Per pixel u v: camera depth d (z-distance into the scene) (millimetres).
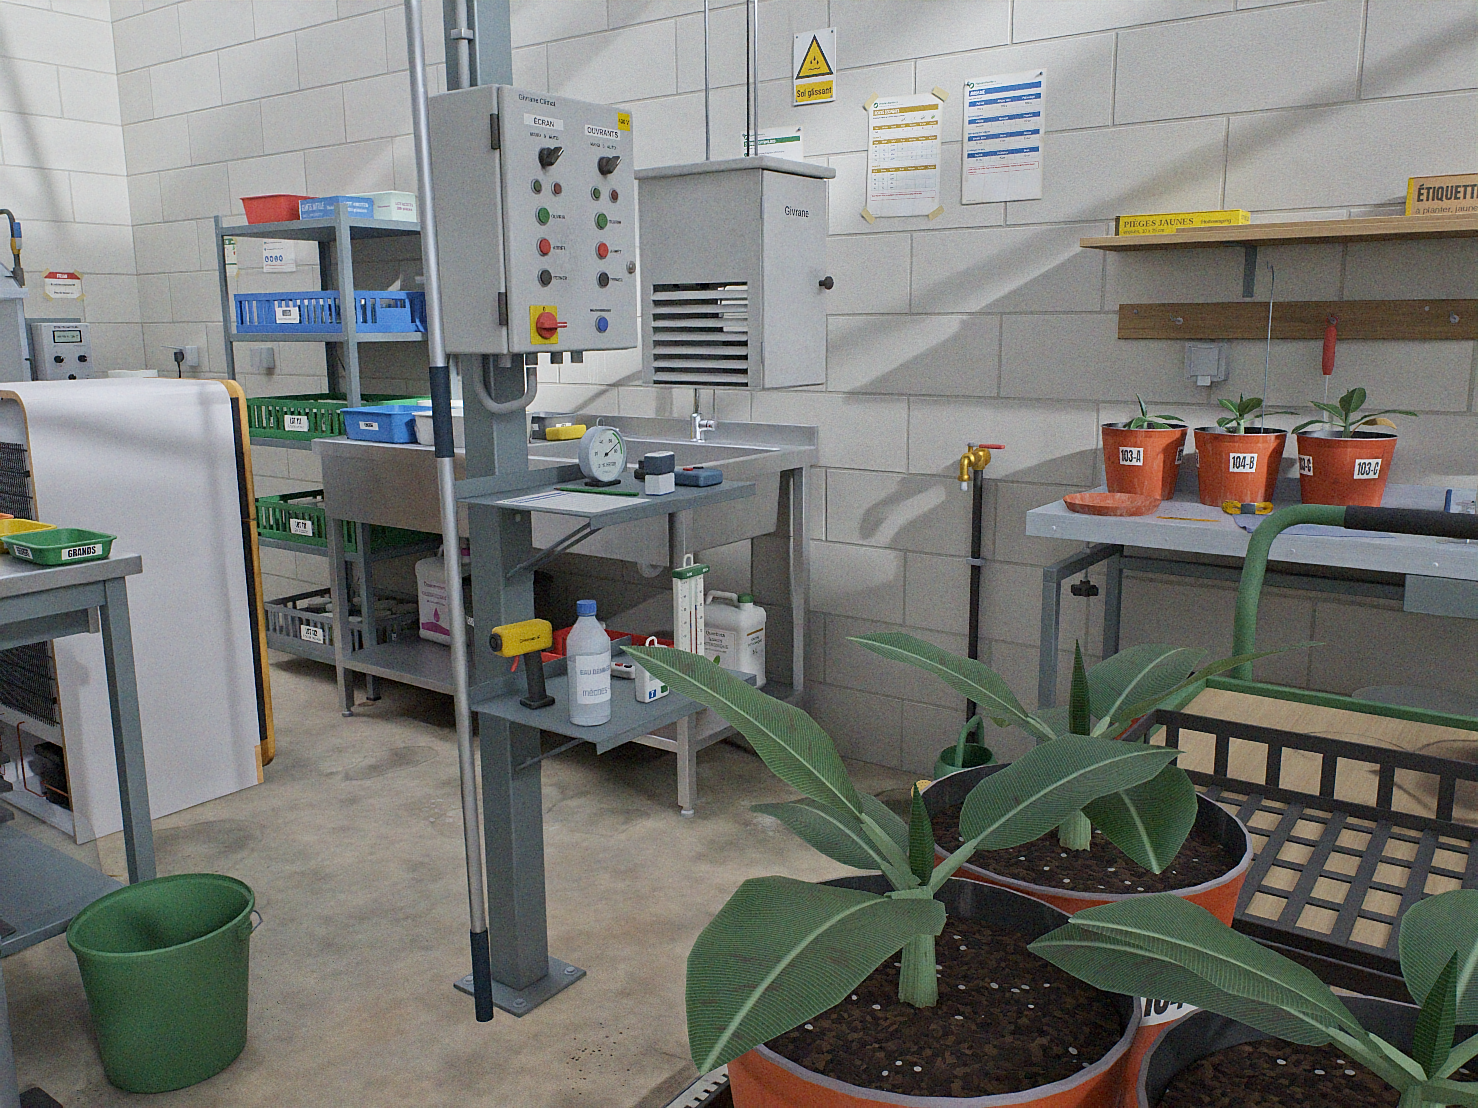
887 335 3173
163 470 2991
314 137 4430
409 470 3452
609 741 1903
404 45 4075
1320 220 2329
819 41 3151
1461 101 2356
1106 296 2821
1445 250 2410
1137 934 397
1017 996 536
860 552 3327
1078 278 2853
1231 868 666
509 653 1984
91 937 2048
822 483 3365
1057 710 763
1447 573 2075
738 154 3358
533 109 1820
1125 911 410
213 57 4716
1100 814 556
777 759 504
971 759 2911
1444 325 2415
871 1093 448
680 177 2264
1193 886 641
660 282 2331
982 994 539
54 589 2035
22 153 4872
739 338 2240
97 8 5050
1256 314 2618
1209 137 2635
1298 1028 432
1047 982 550
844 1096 455
